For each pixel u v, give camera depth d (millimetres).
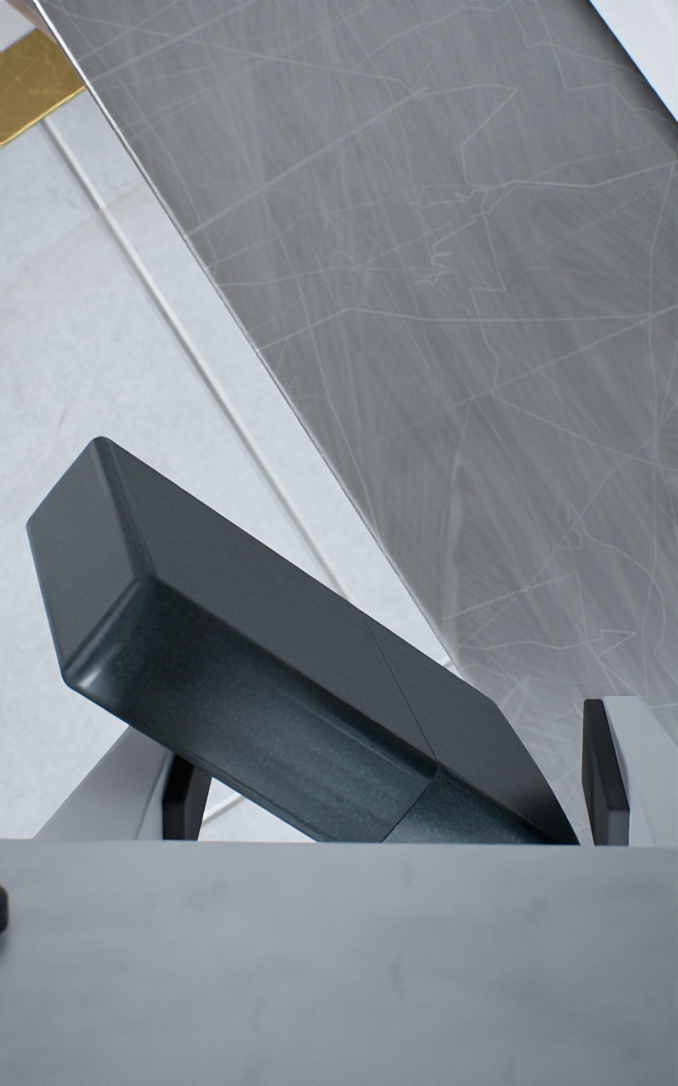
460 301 380
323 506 1296
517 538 377
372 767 220
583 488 376
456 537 379
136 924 125
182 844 136
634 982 119
